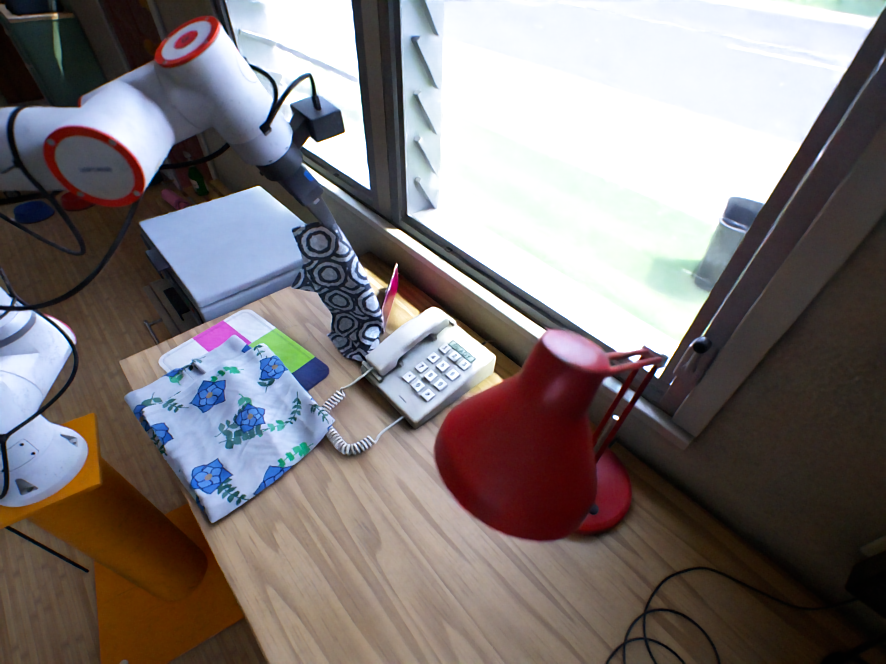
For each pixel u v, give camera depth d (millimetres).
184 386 801
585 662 539
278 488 680
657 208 551
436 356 817
